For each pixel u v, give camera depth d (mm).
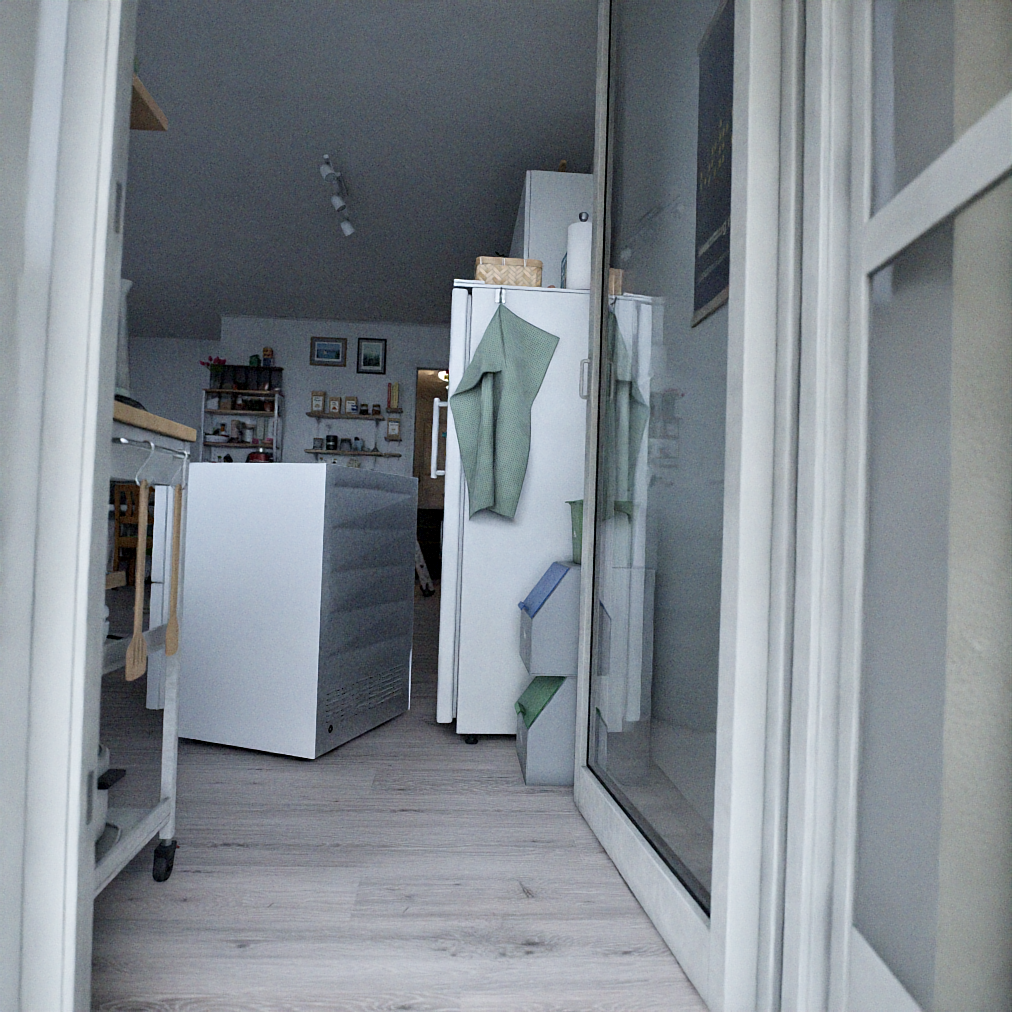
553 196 2870
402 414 6070
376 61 2600
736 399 1003
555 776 1902
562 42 2462
